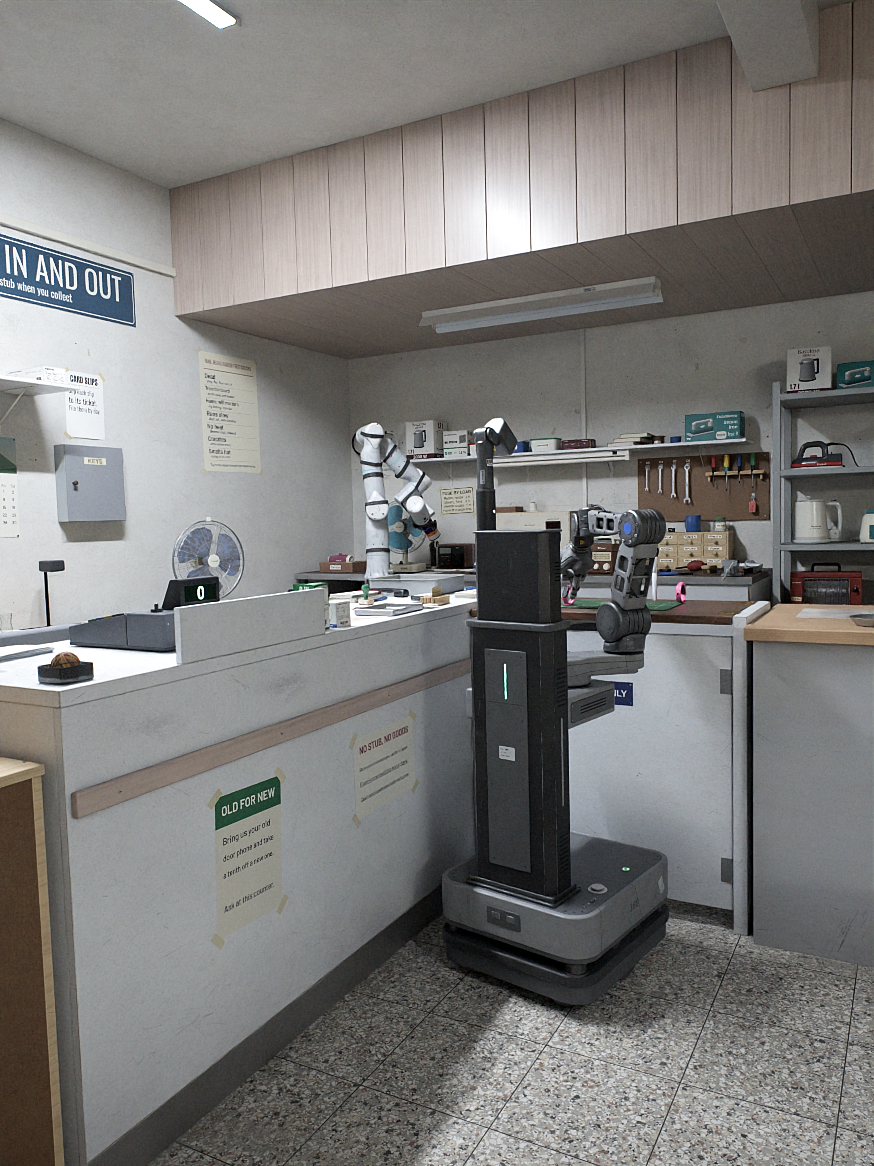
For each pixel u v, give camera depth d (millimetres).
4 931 1405
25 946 1439
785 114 3086
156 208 4390
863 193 3021
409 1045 1985
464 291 4187
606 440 5079
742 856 2445
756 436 4689
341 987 2186
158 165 4164
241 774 1855
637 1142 1660
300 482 5438
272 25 3018
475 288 4137
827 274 4055
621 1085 1826
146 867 1628
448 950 2296
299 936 2037
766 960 2318
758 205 3150
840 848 2285
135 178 4270
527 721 2113
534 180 3539
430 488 5651
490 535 2162
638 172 3341
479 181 3652
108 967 1553
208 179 4331
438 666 2619
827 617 2479
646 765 2568
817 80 3031
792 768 2326
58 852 1490
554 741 2097
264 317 4609
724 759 2460
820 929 2323
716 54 3179
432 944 2453
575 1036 2002
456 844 2734
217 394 4785
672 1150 1636
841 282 4205
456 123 3682
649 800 2572
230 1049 1834
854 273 4050
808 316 4526
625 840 2616
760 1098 1775
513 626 2118
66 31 3022
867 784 2243
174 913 1691
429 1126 1718
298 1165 1623
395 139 3823
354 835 2234
